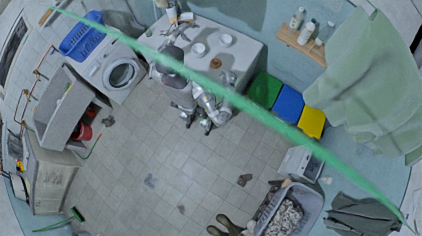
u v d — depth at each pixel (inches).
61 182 52.99
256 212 56.35
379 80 8.33
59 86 52.98
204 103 31.46
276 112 58.65
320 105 17.10
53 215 44.99
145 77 82.86
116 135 72.80
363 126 11.46
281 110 58.10
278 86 61.29
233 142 71.41
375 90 9.25
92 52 49.16
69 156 63.14
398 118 7.25
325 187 42.12
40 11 22.01
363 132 12.32
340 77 9.57
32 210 23.41
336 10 26.27
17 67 22.20
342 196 28.98
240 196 63.81
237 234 49.03
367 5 17.82
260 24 46.20
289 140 71.08
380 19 4.62
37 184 34.58
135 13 74.54
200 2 51.09
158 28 50.89
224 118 31.87
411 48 10.23
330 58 11.34
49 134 41.24
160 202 63.05
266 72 65.69
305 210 41.71
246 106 2.48
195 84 31.06
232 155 69.60
